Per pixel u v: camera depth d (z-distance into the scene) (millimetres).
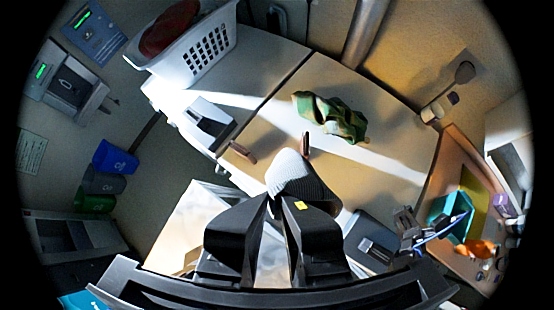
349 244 415
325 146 549
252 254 92
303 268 57
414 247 239
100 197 1259
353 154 534
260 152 561
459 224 361
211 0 586
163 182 1520
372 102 582
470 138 455
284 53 678
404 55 472
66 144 812
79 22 394
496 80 217
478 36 189
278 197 139
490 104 286
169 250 491
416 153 514
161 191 1495
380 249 350
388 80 627
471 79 288
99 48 638
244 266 61
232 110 614
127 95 1222
